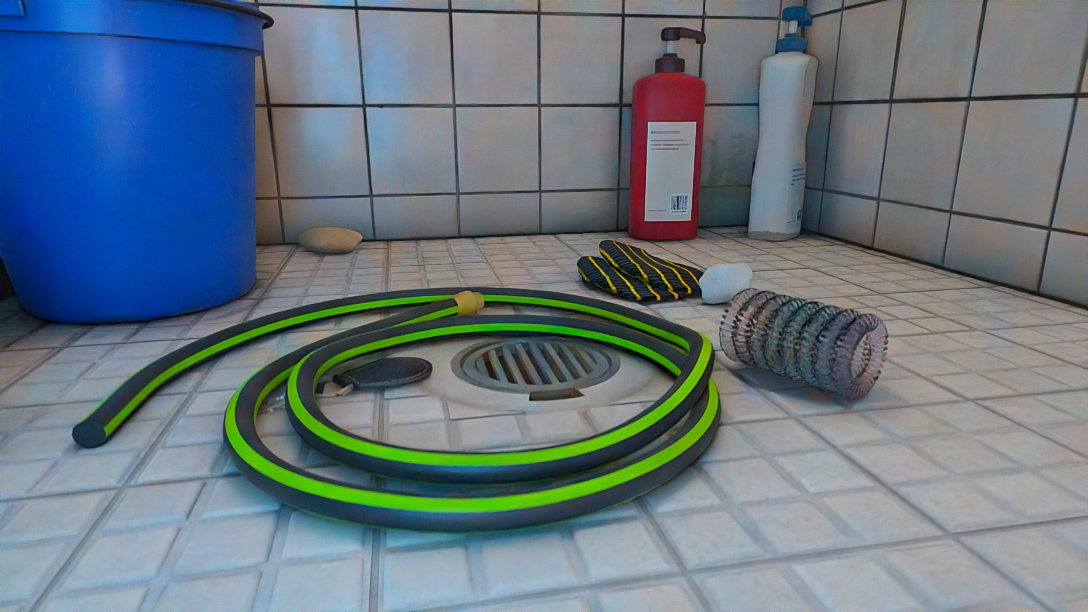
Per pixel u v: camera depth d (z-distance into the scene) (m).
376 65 0.867
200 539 0.277
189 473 0.329
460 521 0.272
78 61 0.483
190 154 0.544
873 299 0.627
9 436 0.372
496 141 0.922
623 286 0.637
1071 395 0.415
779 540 0.275
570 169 0.953
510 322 0.518
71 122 0.494
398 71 0.874
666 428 0.340
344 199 0.900
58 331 0.546
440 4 0.863
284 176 0.878
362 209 0.908
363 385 0.420
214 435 0.367
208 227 0.572
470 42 0.882
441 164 0.914
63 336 0.531
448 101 0.896
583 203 0.970
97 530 0.287
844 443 0.357
